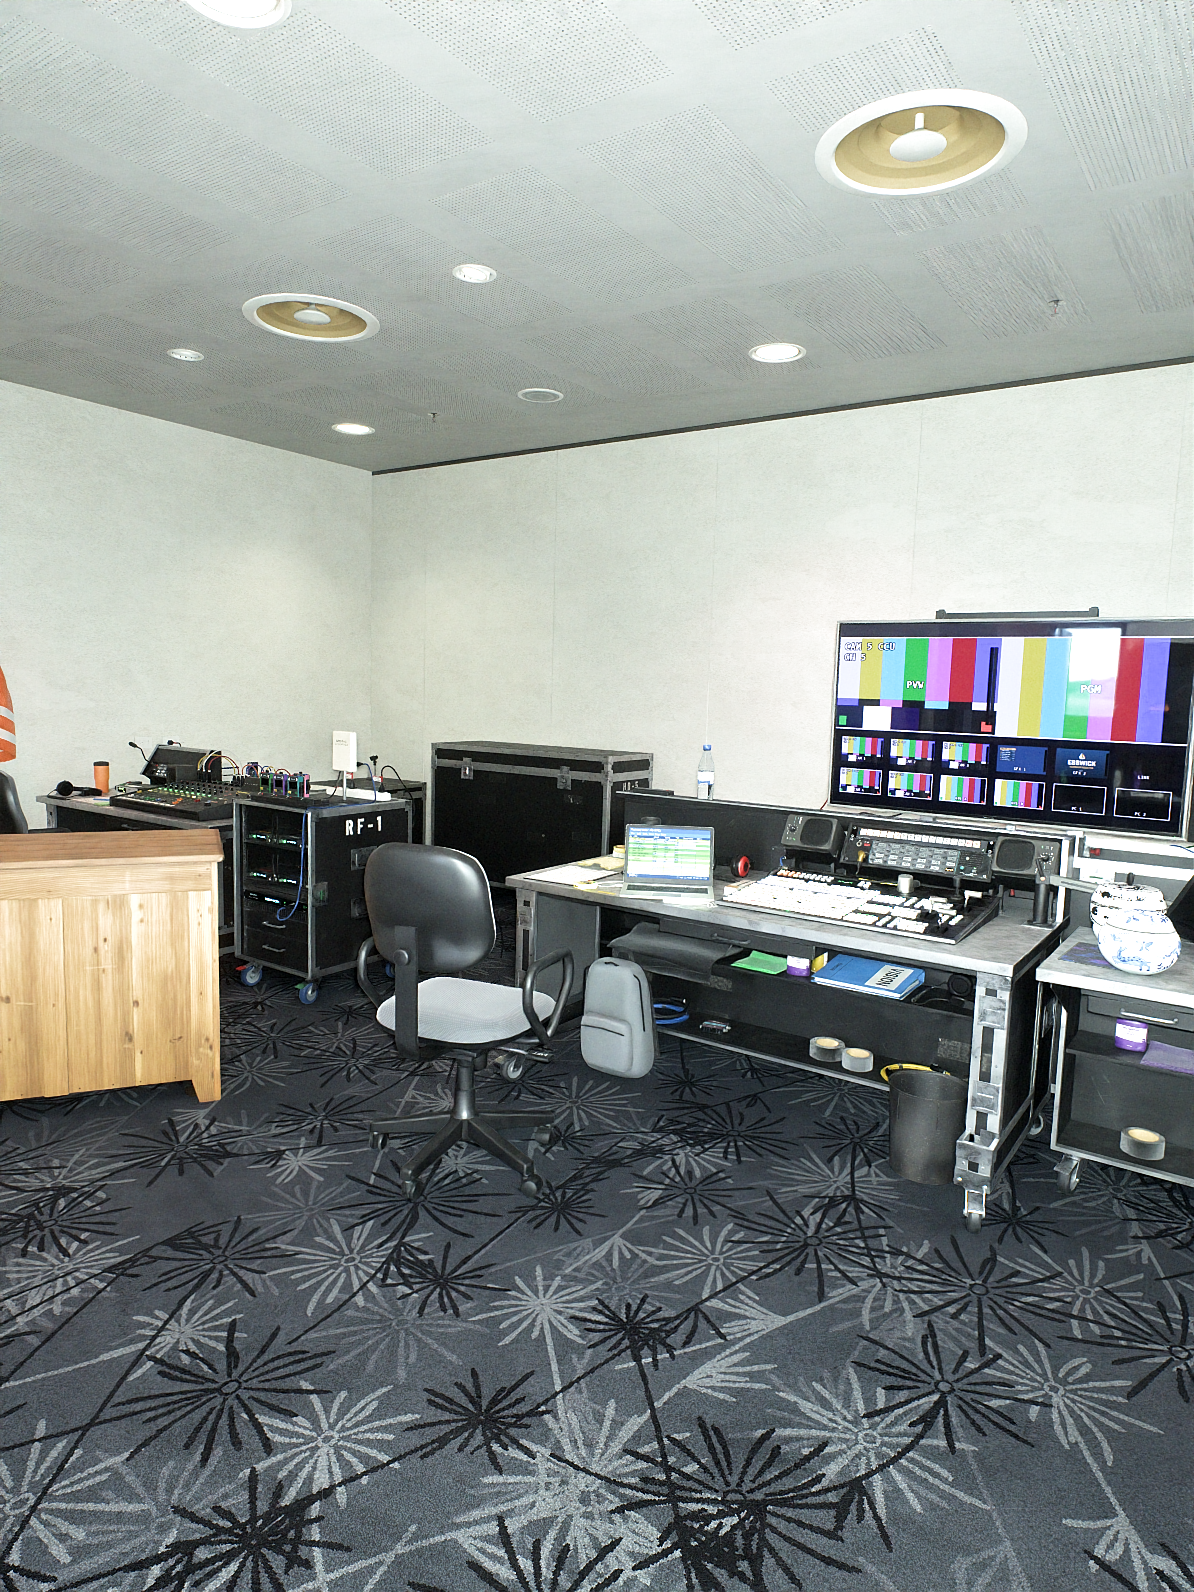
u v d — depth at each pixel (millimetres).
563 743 6761
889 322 4234
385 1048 3948
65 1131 3162
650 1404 2036
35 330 4643
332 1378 2085
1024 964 2725
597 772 5925
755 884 3406
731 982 3971
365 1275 2447
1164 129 2742
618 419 5911
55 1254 2498
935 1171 2972
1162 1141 2882
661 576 6223
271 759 7109
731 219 3343
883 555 5415
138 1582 1606
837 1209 2822
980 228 3356
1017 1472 1886
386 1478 1829
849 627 3911
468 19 2368
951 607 5230
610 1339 2235
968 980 3353
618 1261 2537
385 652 7680
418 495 7357
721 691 6043
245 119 2823
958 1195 2921
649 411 5719
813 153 2916
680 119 2761
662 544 6201
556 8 2321
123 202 3346
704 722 6126
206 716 6658
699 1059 3927
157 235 3592
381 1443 1912
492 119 2788
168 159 3058
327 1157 3041
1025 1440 1967
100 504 5958
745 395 5352
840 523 5539
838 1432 1974
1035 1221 2788
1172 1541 1741
